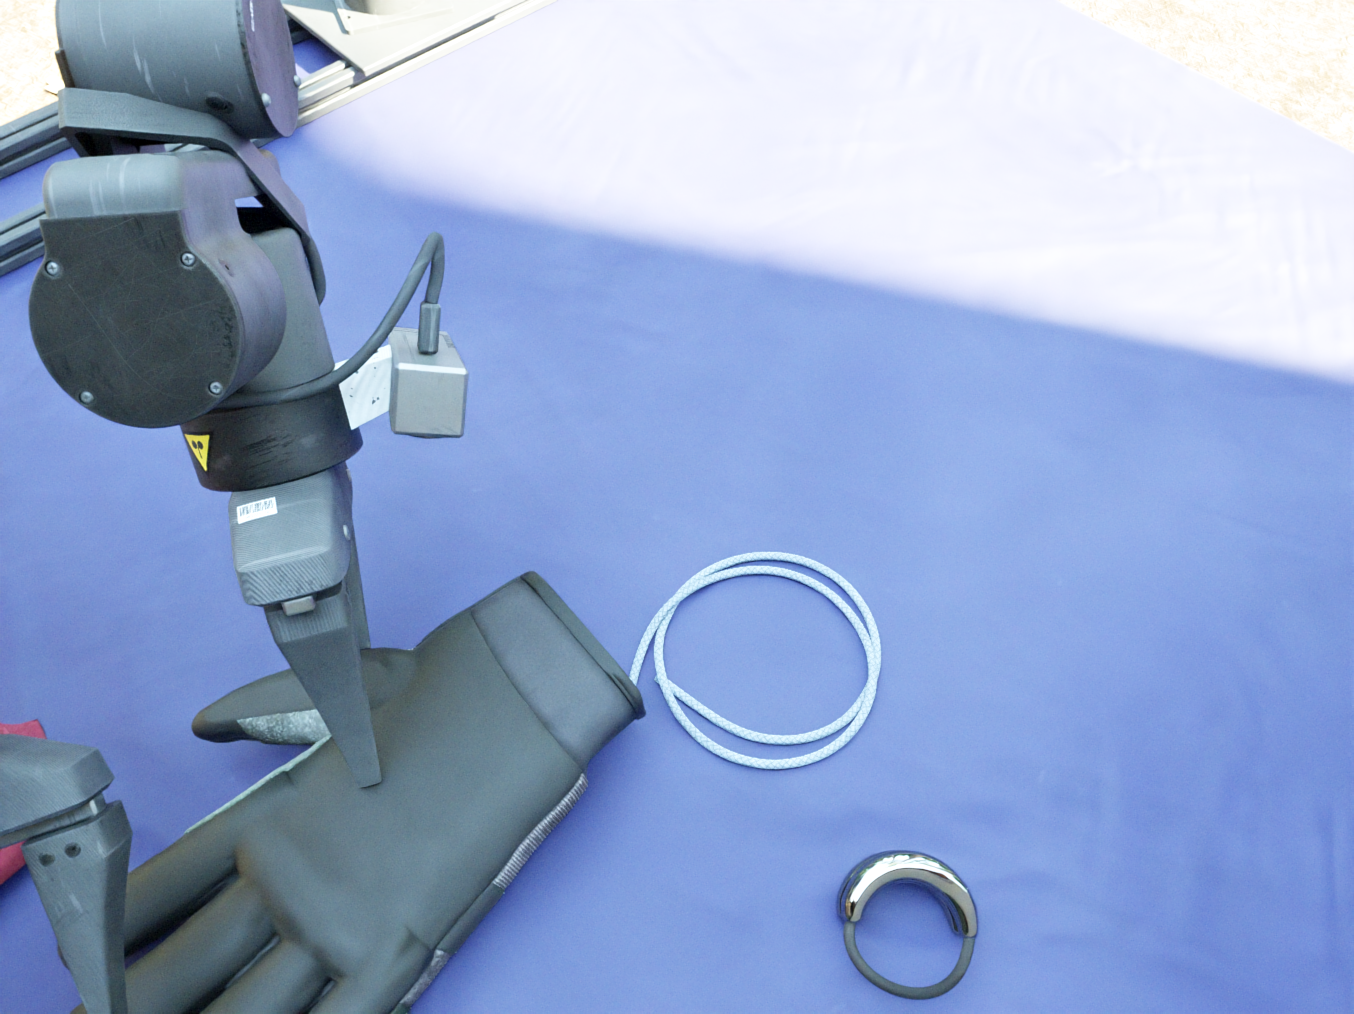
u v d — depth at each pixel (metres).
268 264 0.316
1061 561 0.503
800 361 0.572
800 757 0.442
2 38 1.992
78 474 0.523
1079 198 0.652
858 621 0.478
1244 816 0.434
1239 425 0.552
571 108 0.696
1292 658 0.475
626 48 0.735
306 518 0.338
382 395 0.369
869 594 0.491
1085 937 0.406
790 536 0.509
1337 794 0.440
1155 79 0.724
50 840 0.311
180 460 0.529
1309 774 0.445
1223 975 0.399
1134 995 0.395
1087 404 0.558
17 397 0.551
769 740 0.446
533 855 0.421
